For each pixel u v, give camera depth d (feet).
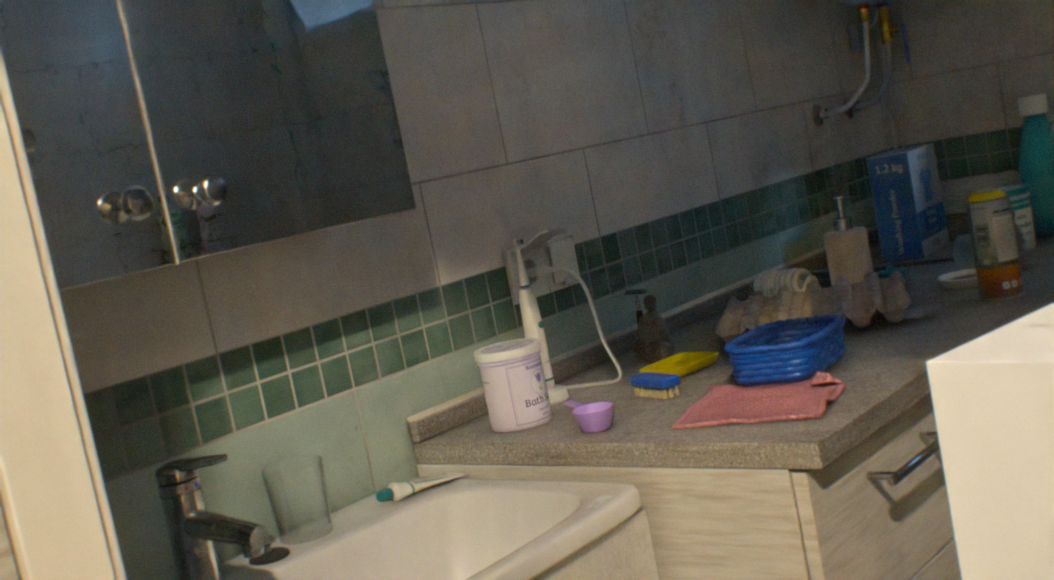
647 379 5.718
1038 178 8.162
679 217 7.637
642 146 7.400
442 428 5.867
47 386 2.199
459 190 6.174
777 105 8.679
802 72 8.998
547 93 6.761
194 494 4.516
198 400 4.938
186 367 4.909
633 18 7.436
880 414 4.873
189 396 4.909
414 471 5.790
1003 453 1.688
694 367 6.095
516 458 5.396
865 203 9.603
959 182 9.240
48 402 2.198
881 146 9.904
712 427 4.987
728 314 6.746
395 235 5.820
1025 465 1.668
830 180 9.192
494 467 5.489
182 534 4.500
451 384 6.021
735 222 8.130
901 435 5.169
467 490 5.322
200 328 4.972
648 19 7.556
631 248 7.232
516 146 6.529
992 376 1.676
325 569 4.874
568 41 6.939
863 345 5.969
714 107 8.048
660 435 5.024
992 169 9.653
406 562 5.161
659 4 7.660
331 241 5.523
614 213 7.134
